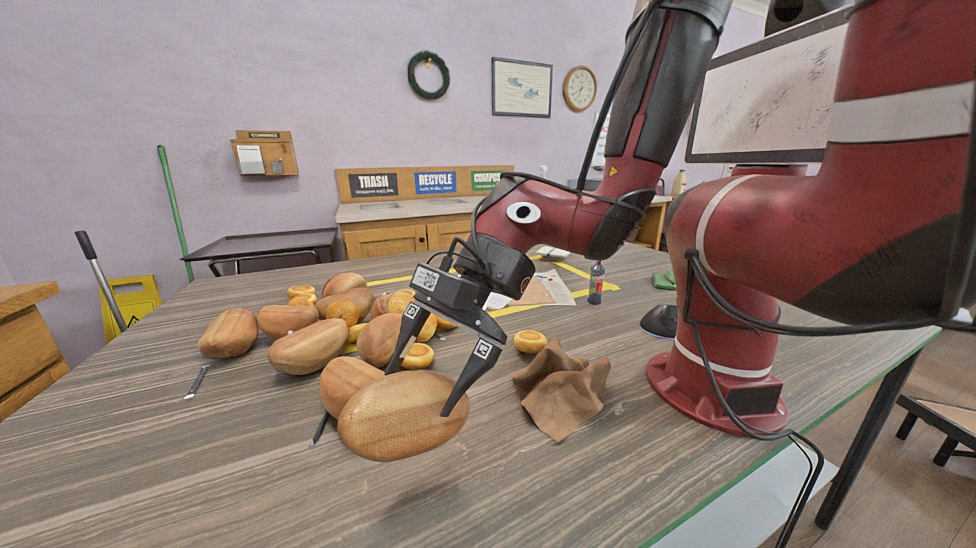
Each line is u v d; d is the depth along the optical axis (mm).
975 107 112
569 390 486
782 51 376
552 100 2306
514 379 537
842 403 522
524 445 445
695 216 384
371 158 1916
